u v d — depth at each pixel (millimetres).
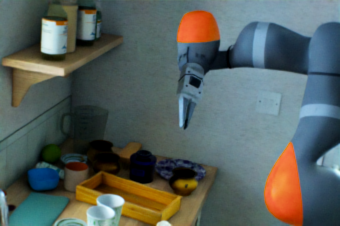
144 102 2427
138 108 2441
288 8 2189
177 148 2448
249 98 2317
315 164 1639
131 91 2428
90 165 2309
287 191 1612
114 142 2509
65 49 1902
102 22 2377
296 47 1800
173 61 2350
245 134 2361
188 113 1729
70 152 2403
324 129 1652
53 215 1909
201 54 1810
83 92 2480
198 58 1802
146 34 2347
